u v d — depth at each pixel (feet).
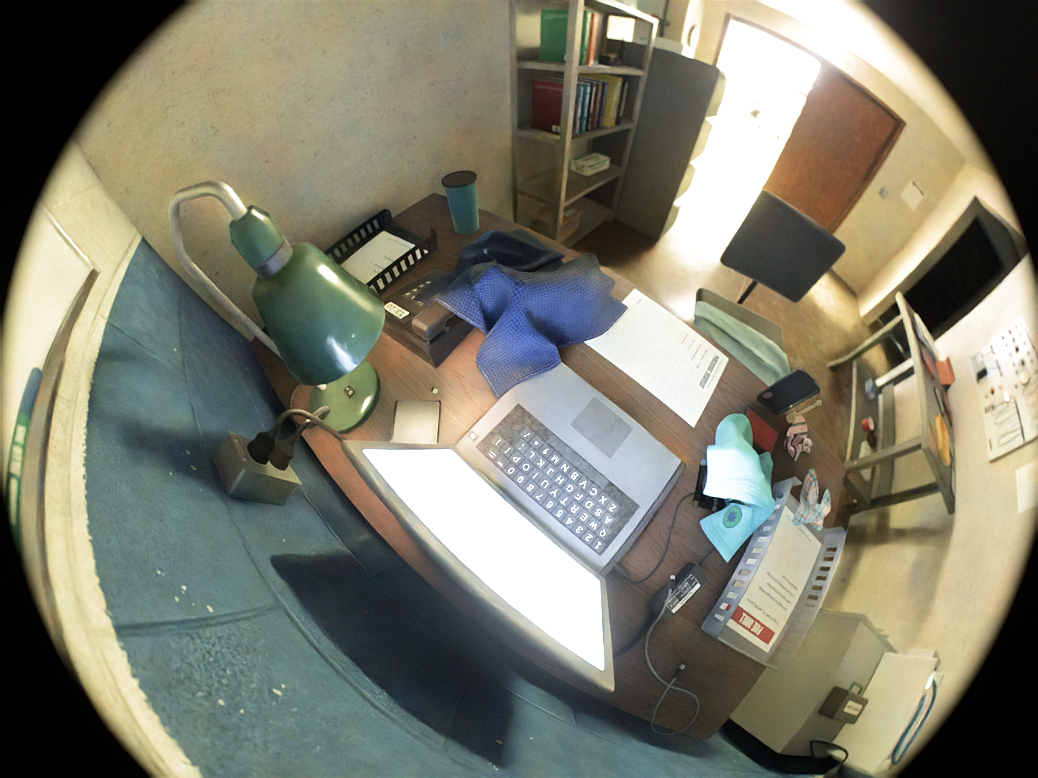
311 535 1.097
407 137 2.371
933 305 3.068
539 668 1.452
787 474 1.592
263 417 1.583
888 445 2.937
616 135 4.293
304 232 2.281
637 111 3.465
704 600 1.330
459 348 1.927
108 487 0.208
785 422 1.738
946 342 1.702
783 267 2.508
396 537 1.490
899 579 1.490
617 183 5.235
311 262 0.686
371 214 2.830
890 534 2.195
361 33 0.933
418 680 0.744
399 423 1.699
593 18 1.407
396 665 0.750
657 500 1.491
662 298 5.244
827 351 4.988
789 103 23.973
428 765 0.367
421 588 1.540
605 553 1.394
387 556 1.591
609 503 1.487
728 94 7.487
